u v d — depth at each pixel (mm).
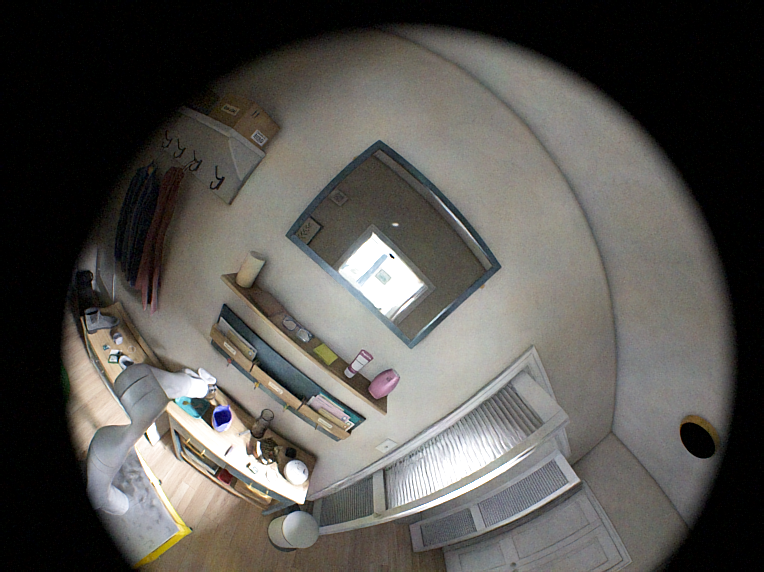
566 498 1259
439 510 2012
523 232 511
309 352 576
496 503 1409
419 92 241
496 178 420
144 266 313
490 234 523
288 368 713
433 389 802
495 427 748
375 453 994
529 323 677
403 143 367
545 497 1120
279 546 829
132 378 115
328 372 601
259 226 461
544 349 737
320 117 281
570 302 631
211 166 269
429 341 701
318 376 750
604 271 548
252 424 801
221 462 578
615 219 309
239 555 575
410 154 390
